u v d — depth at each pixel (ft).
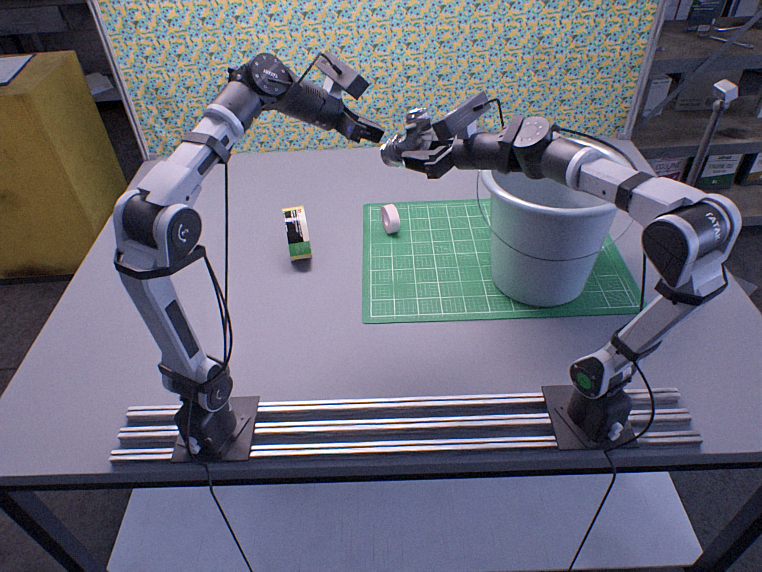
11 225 7.760
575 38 4.928
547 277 3.552
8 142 6.928
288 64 5.060
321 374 3.457
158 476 3.034
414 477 3.129
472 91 5.248
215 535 4.701
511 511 4.745
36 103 6.662
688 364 3.387
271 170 5.375
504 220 3.449
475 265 4.161
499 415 3.095
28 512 3.402
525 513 4.726
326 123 2.738
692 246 1.934
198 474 3.023
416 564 4.454
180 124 5.442
